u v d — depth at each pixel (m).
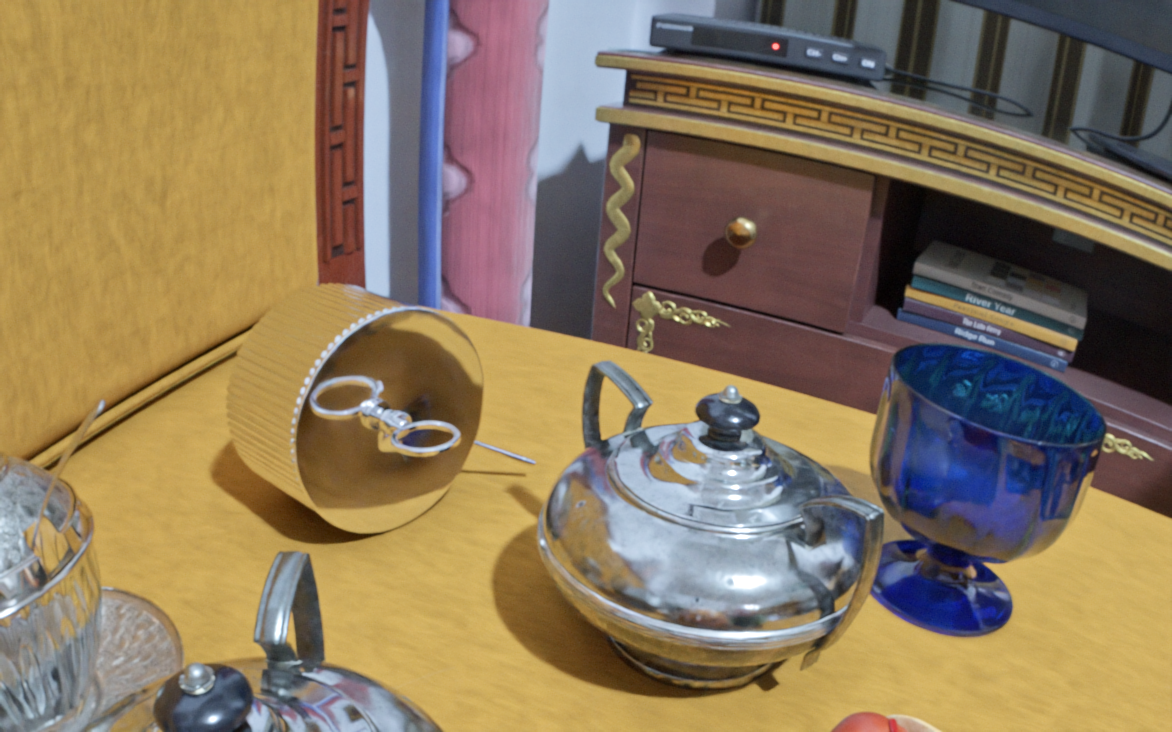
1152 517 0.582
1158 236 0.735
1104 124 1.103
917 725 0.275
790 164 0.844
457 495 0.502
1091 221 0.746
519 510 0.496
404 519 0.473
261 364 0.410
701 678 0.403
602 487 0.368
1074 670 0.445
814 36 0.770
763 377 1.006
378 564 0.451
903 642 0.445
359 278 0.742
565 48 1.030
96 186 0.432
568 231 1.257
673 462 0.364
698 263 0.950
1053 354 0.922
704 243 0.933
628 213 0.943
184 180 0.496
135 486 0.492
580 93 1.118
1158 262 0.738
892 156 0.801
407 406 0.444
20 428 0.462
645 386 0.626
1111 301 1.147
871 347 0.937
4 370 0.432
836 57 0.777
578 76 1.093
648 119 0.849
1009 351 0.939
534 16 0.671
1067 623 0.474
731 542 0.347
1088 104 1.084
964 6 1.082
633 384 0.396
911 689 0.421
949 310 0.939
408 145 0.852
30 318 0.433
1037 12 0.658
